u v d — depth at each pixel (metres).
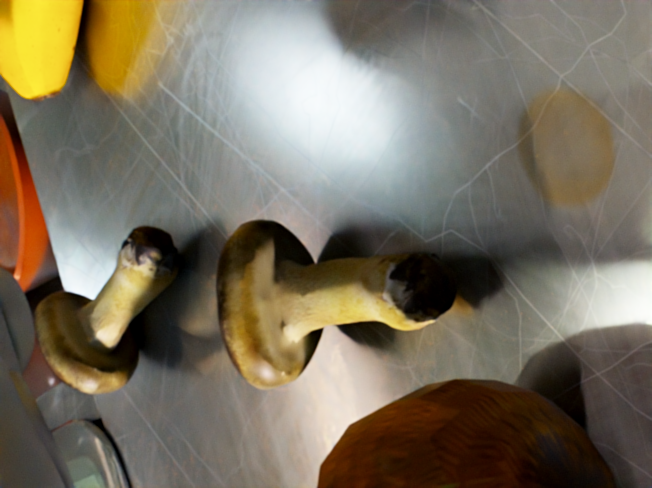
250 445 0.255
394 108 0.192
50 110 0.303
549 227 0.170
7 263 0.375
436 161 0.187
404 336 0.203
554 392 0.176
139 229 0.248
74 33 0.271
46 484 0.077
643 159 0.154
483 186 0.179
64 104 0.295
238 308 0.191
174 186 0.258
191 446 0.278
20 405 0.091
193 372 0.269
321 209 0.215
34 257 0.348
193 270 0.259
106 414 0.315
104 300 0.262
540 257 0.172
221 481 0.269
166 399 0.284
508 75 0.170
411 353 0.202
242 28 0.223
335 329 0.219
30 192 0.336
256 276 0.193
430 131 0.186
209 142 0.242
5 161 0.357
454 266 0.188
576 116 0.161
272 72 0.218
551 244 0.170
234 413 0.258
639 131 0.153
